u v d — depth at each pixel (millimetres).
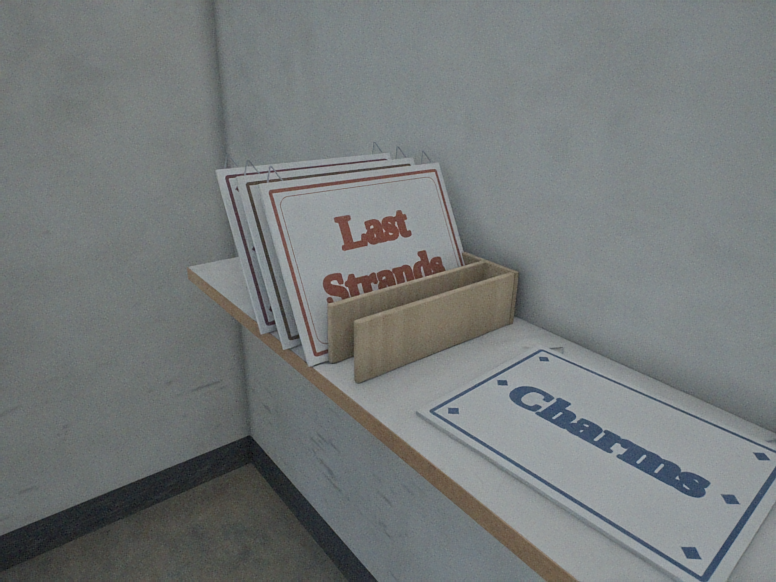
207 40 1335
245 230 713
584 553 405
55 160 1216
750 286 535
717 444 518
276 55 1138
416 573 1148
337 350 641
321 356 643
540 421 543
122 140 1286
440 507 1028
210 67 1358
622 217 623
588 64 615
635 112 586
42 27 1131
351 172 764
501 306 727
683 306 590
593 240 657
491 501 450
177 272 1465
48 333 1314
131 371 1469
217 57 1361
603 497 451
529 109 688
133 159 1313
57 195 1238
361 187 714
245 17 1206
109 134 1266
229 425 1718
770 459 500
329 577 1418
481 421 541
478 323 707
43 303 1288
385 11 854
